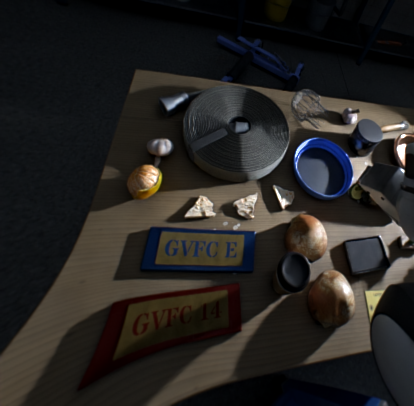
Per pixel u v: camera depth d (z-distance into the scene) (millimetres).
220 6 2175
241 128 714
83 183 1285
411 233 334
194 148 629
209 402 1010
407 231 342
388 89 2581
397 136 964
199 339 465
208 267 533
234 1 2281
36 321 446
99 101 1557
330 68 2482
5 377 425
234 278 547
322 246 592
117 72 1712
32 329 443
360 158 846
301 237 581
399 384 221
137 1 2168
